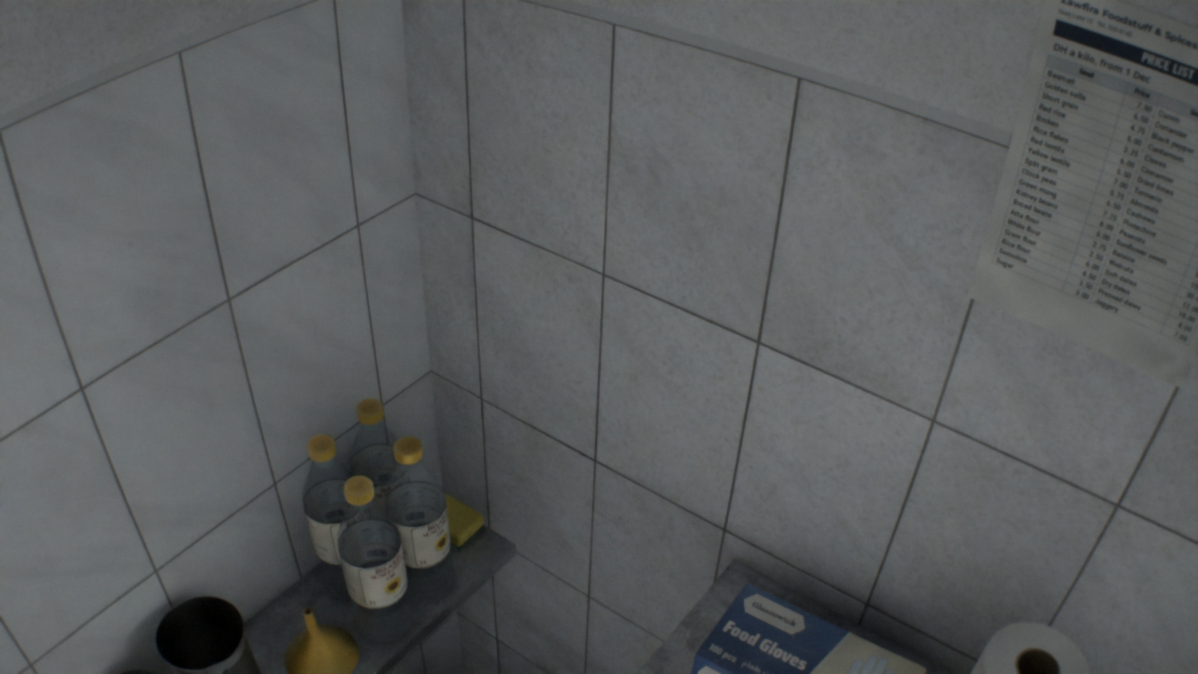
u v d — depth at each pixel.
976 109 0.748
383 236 1.238
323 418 1.282
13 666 0.975
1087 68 0.669
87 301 0.906
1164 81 0.634
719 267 1.004
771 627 1.053
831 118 0.837
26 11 0.730
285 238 1.101
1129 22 0.630
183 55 0.887
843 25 0.785
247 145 1.000
